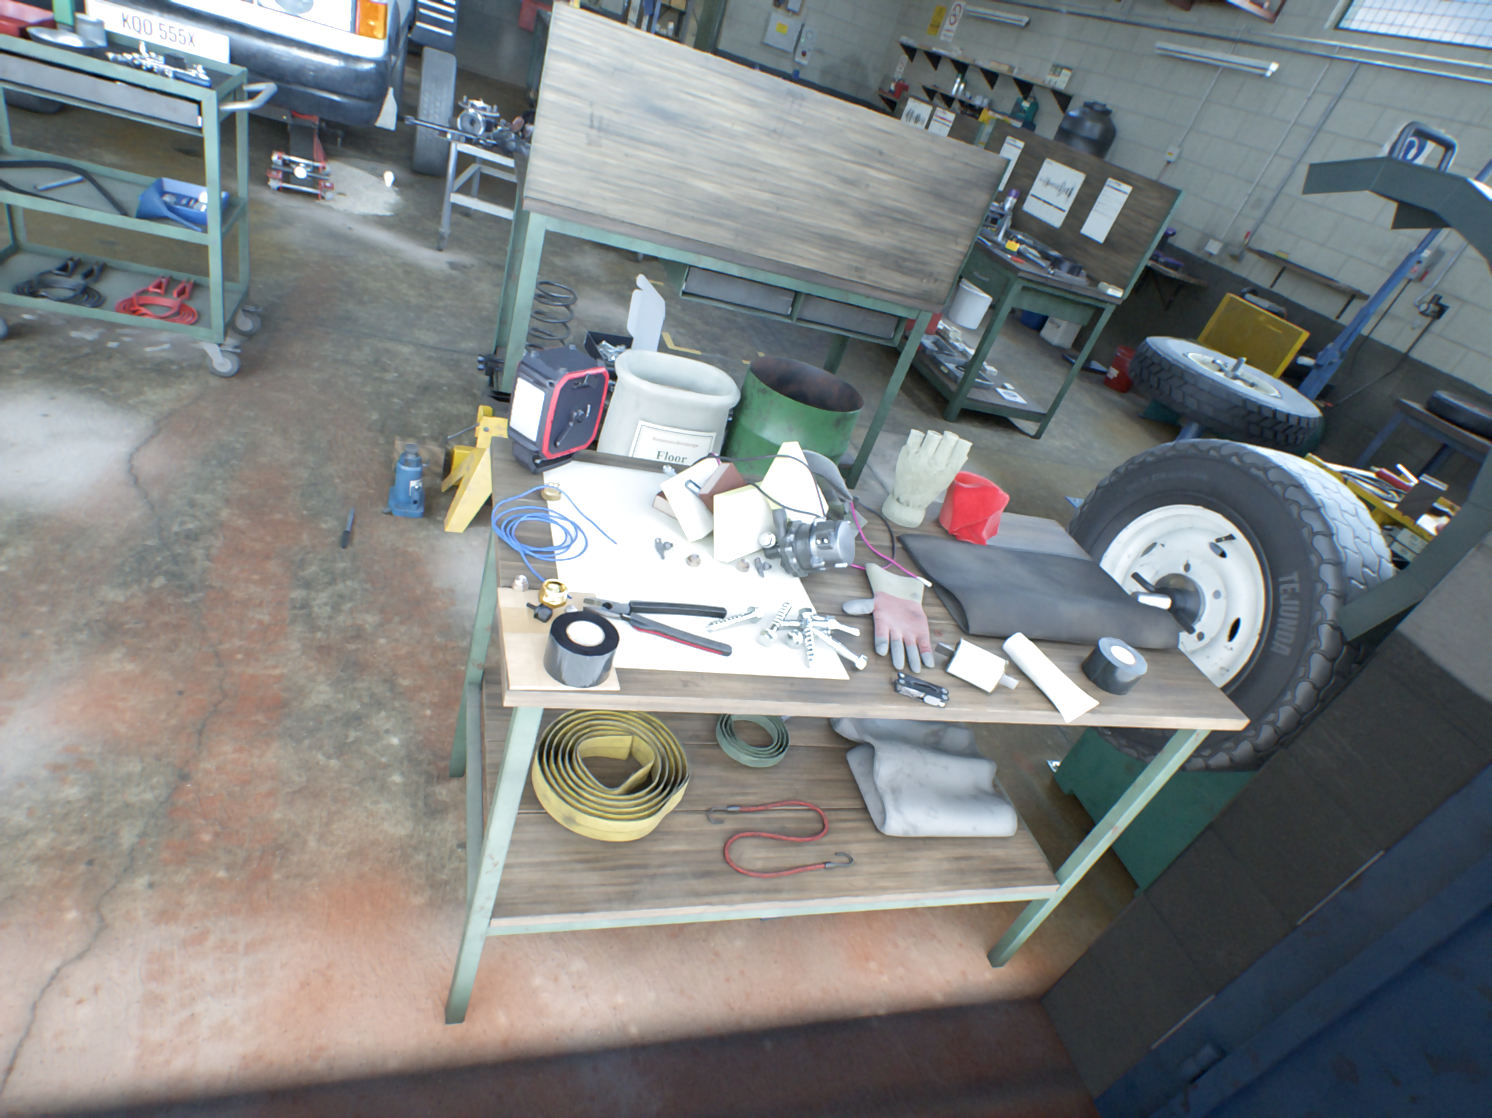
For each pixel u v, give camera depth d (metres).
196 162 4.412
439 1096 1.295
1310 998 1.239
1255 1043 1.308
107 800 1.513
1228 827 1.415
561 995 1.476
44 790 1.494
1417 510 2.112
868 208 2.732
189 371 2.751
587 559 1.175
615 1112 1.351
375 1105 1.260
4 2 2.345
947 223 2.830
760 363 2.885
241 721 1.732
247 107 2.365
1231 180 6.066
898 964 1.735
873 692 1.127
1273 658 1.593
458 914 1.538
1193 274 6.290
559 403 1.230
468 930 1.233
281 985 1.354
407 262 4.157
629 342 4.040
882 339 3.157
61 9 2.265
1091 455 4.984
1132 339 6.768
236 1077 1.236
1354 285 5.195
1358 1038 1.203
